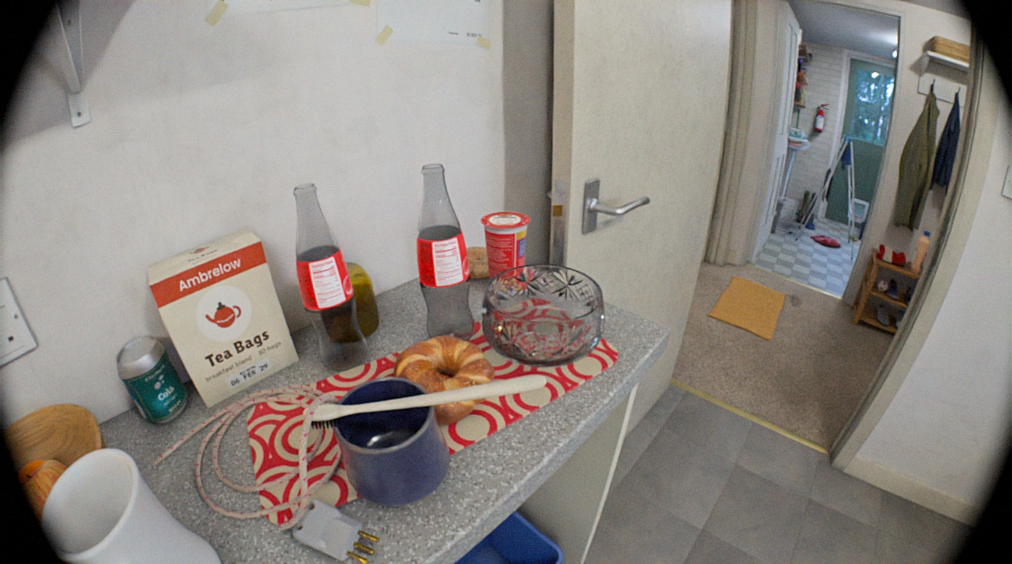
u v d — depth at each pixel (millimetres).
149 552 135
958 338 700
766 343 1859
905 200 1596
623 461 1301
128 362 287
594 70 562
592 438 655
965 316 672
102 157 255
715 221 2604
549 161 801
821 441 1238
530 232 829
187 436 308
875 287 1871
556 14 510
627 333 489
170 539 158
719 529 1005
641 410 1407
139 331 332
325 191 476
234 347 369
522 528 839
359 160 498
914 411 850
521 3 600
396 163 543
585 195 647
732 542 954
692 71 824
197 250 348
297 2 354
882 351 1674
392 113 510
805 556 839
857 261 2040
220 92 334
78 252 257
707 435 1368
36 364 227
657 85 718
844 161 2636
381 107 494
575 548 852
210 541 220
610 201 718
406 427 335
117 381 316
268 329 399
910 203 1552
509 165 718
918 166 1458
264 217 424
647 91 696
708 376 1674
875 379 984
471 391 288
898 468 912
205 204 363
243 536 232
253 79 356
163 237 334
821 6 1914
